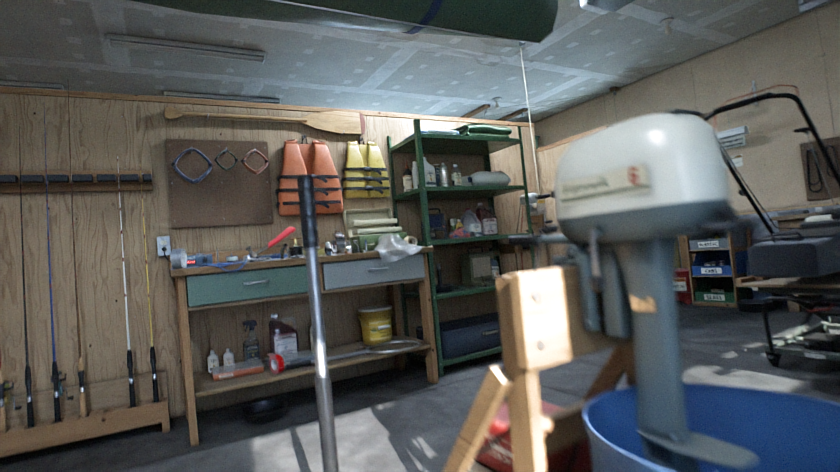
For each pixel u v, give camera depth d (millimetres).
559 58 4880
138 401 2628
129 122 2743
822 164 4186
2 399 2211
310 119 3278
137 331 2675
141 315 2692
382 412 2523
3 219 2409
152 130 2801
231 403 2893
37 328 2443
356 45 4145
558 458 1349
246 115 3053
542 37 2820
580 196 1120
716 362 2815
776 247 2296
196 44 3800
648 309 1072
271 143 3156
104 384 2554
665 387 1058
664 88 5515
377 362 3405
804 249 2191
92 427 2335
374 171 3425
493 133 3622
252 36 3789
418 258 2966
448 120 3902
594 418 1170
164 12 3294
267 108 3159
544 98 6239
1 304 2375
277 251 3092
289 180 3082
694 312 4503
